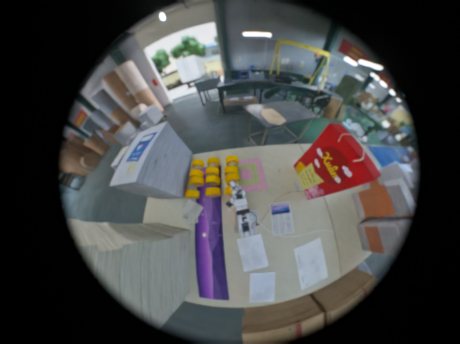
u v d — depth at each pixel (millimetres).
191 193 543
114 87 1498
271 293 280
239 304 254
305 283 280
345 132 267
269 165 729
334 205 505
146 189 368
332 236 400
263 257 411
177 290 221
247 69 3407
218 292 301
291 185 630
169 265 259
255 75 3437
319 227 453
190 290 295
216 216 560
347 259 283
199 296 277
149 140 385
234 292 302
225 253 439
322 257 346
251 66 3214
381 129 1140
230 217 554
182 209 589
